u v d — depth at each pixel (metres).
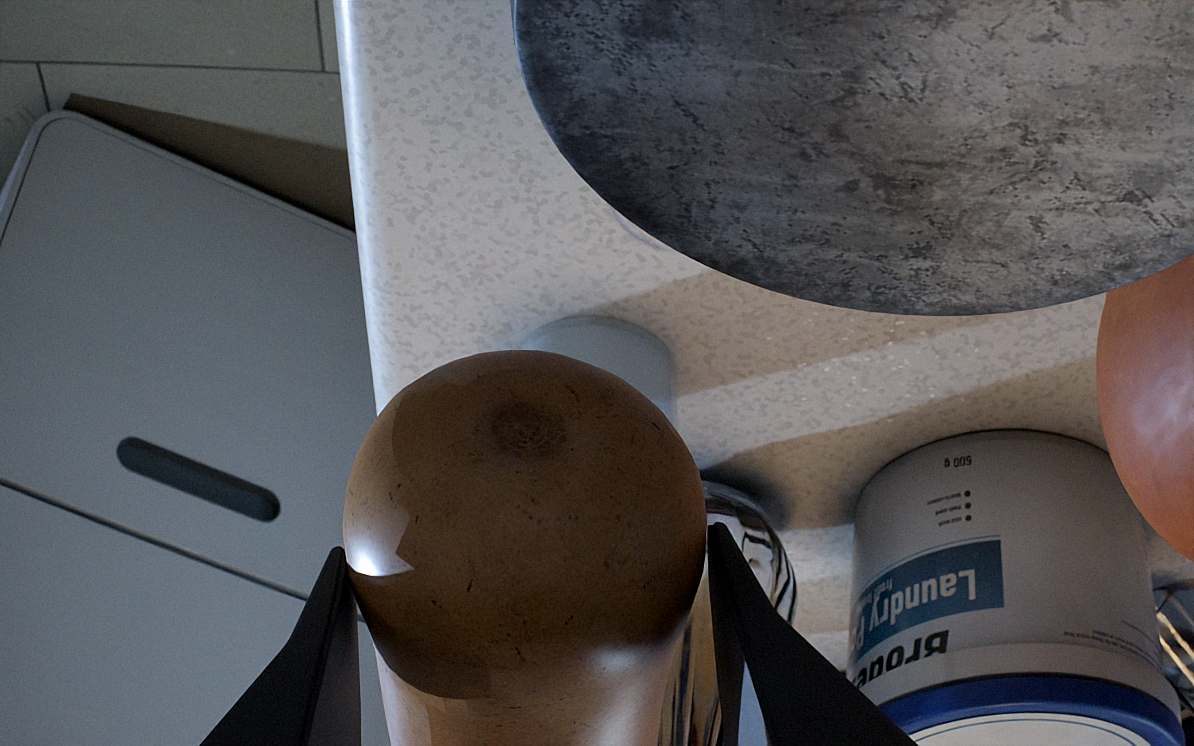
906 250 0.257
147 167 1.767
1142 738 0.532
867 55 0.225
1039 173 0.239
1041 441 0.578
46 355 1.596
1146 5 0.210
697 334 0.554
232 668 1.548
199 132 1.789
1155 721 0.523
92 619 1.493
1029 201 0.244
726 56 0.229
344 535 0.282
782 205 0.252
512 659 0.267
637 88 0.236
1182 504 0.405
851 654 0.581
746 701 0.262
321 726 0.256
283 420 1.710
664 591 0.273
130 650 1.500
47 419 1.564
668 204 0.255
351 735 0.281
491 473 0.266
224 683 1.536
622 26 0.226
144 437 1.614
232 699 1.532
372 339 0.574
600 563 0.264
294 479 1.684
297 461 1.696
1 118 1.783
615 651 0.272
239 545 1.615
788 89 0.232
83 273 1.662
